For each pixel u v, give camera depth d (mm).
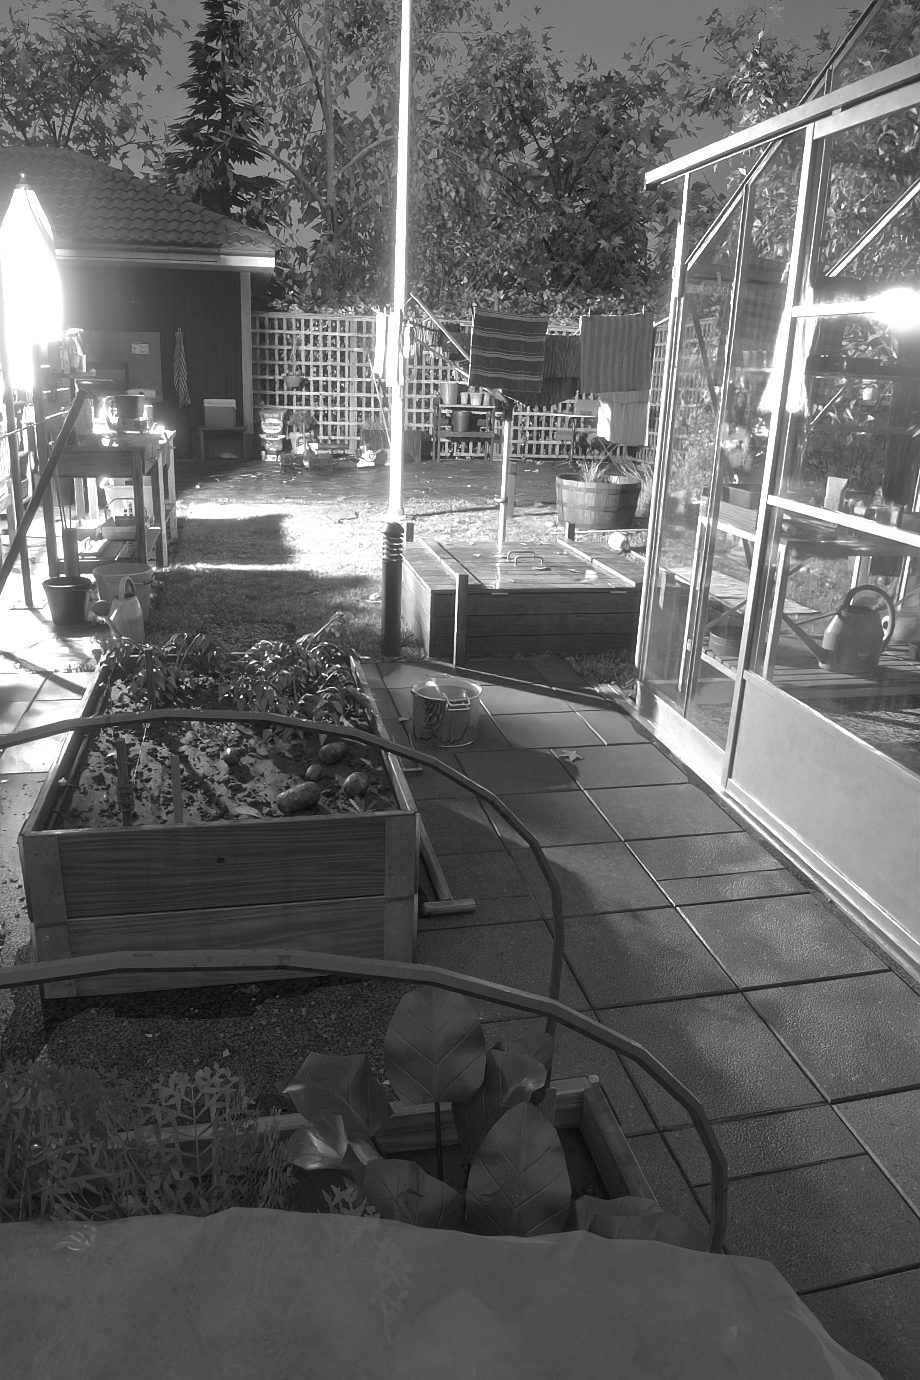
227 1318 554
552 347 5560
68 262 11266
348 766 2285
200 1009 1917
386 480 10809
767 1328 1294
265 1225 599
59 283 11683
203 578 5598
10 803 2762
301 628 4685
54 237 10692
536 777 3089
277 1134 623
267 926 1967
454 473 11731
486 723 3541
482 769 3133
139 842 1846
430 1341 546
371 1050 1829
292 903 1963
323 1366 569
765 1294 1342
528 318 5361
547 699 3828
